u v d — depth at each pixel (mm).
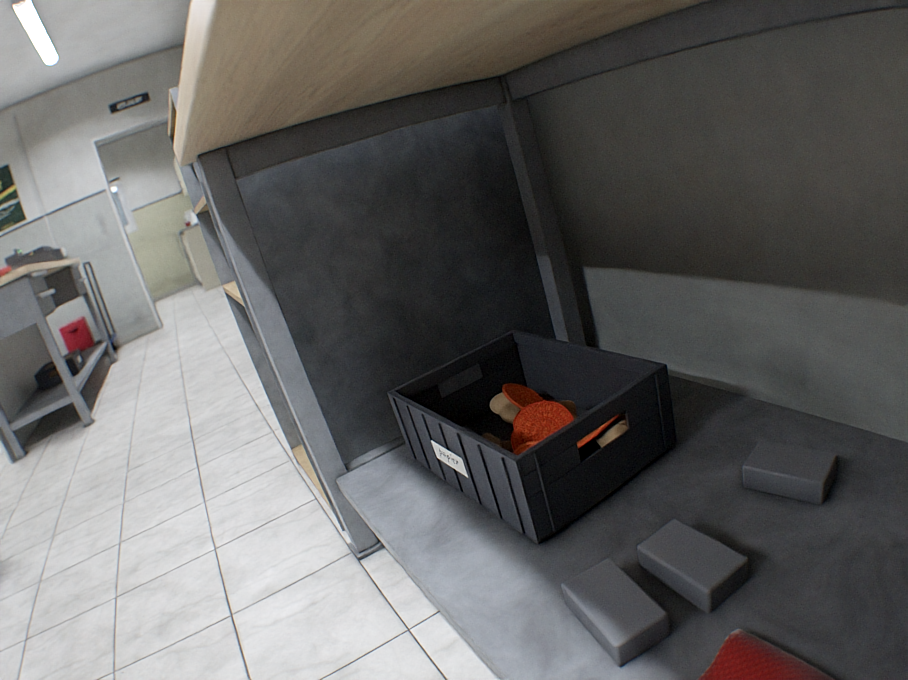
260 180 1044
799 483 663
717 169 885
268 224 1070
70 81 4350
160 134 7917
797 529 631
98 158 4676
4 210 4295
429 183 1221
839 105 648
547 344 1064
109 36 3804
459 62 800
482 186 1286
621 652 532
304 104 760
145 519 1577
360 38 484
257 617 1055
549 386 1133
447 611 694
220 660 954
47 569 1416
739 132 815
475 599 701
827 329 822
